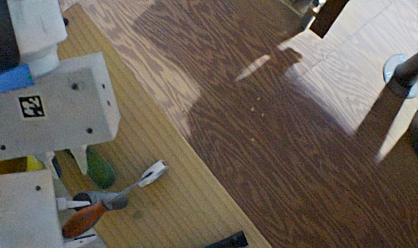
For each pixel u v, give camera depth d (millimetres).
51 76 300
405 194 1412
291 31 1578
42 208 358
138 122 670
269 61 1546
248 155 1456
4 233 328
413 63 1358
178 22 1591
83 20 720
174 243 621
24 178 354
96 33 713
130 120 671
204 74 1535
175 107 1503
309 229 1388
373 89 1516
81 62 321
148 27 1587
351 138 1468
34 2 270
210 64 1545
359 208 1403
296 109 1498
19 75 272
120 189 643
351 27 1583
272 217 1400
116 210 634
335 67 1539
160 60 1551
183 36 1575
